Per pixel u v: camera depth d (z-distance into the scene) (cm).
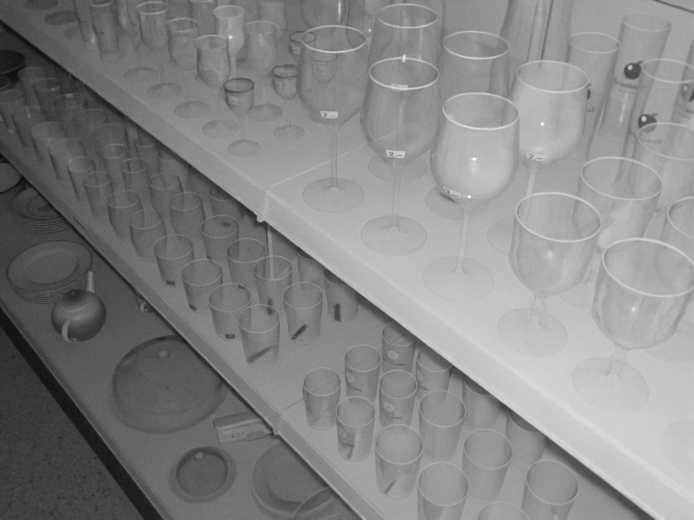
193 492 174.1
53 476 195.9
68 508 188.8
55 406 213.4
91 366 203.5
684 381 75.8
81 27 140.9
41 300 218.0
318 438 125.0
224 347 140.6
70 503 189.9
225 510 170.7
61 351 207.6
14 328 224.1
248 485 175.7
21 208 247.7
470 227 95.0
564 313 83.1
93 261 228.2
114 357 206.1
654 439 70.2
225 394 196.5
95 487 193.5
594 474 120.3
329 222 95.4
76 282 220.6
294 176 103.6
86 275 223.1
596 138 112.1
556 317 82.6
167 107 117.9
